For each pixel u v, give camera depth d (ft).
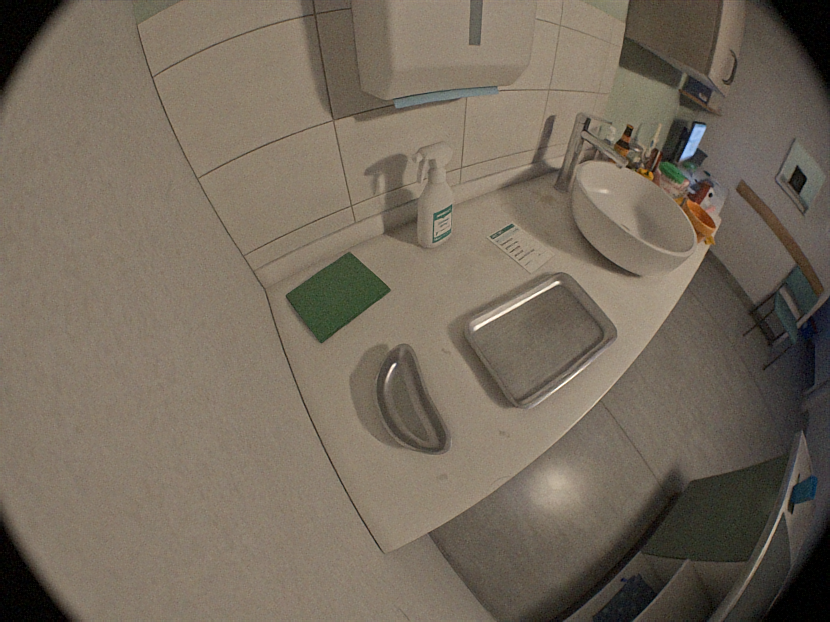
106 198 0.364
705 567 1.038
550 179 2.760
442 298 1.914
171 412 0.417
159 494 0.261
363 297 1.881
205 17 0.558
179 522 0.262
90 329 0.262
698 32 0.778
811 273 2.168
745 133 2.978
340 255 2.161
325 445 1.402
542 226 2.311
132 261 0.454
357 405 1.531
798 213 2.210
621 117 2.734
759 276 4.291
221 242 1.320
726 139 3.712
